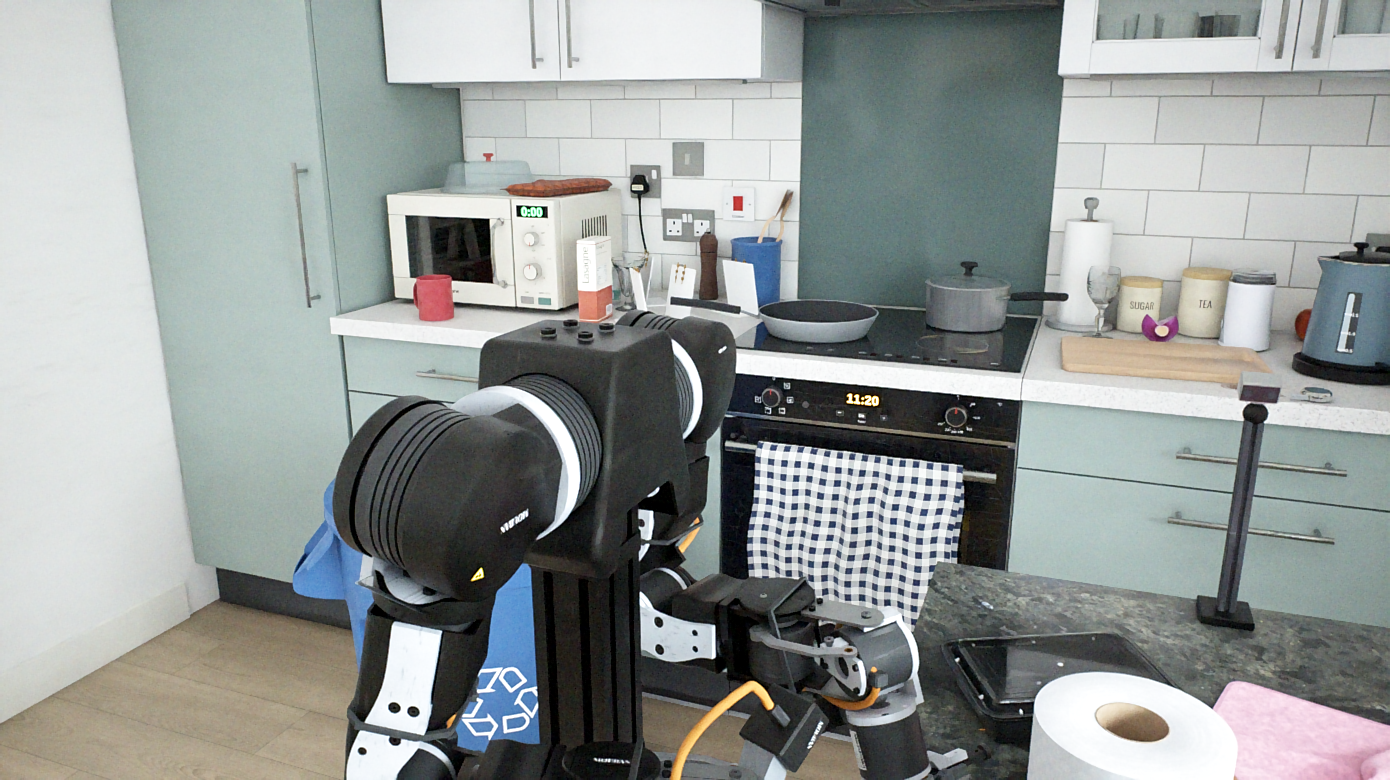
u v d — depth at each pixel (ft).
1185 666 3.829
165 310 8.701
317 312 8.091
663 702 8.044
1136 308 7.217
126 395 8.605
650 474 2.384
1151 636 4.045
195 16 7.790
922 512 6.384
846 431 6.709
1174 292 7.471
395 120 8.464
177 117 8.110
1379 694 3.643
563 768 2.106
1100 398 5.933
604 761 2.138
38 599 8.041
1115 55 6.290
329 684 8.309
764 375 6.822
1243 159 7.094
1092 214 7.275
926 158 7.886
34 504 7.931
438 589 1.874
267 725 7.762
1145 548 6.179
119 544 8.682
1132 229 7.468
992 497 6.459
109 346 8.410
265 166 7.910
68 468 8.172
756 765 2.161
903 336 7.116
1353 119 6.799
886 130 7.943
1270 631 4.080
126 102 8.339
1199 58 6.129
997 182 7.739
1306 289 7.155
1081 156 7.469
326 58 7.653
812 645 2.776
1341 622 4.149
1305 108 6.883
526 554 2.041
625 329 2.402
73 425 8.177
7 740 7.588
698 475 2.898
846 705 2.658
